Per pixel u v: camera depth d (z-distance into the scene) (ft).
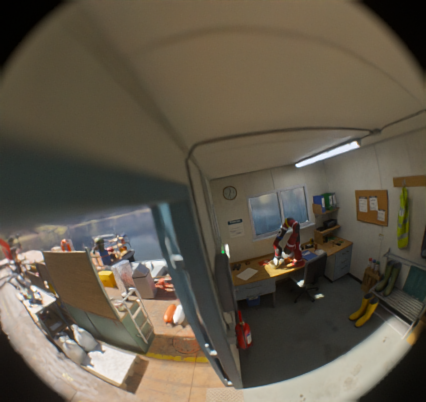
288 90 1.020
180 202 1.757
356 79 0.610
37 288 3.932
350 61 0.435
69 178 0.264
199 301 1.799
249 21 0.348
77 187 0.291
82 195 0.308
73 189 0.276
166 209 2.730
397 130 1.561
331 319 3.531
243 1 0.221
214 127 1.720
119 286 9.119
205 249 2.197
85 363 1.820
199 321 2.530
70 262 3.621
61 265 3.691
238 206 7.688
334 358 1.696
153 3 0.184
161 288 10.017
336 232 6.942
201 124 1.572
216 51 0.576
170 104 1.056
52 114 0.194
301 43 0.446
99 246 16.284
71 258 3.604
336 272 5.550
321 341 2.758
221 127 1.755
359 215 4.877
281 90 1.027
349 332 2.341
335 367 1.314
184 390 1.996
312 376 1.475
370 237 4.117
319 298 5.162
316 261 4.988
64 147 0.260
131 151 0.669
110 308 3.580
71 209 0.261
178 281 1.992
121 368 2.350
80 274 3.604
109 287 10.028
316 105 1.264
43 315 2.970
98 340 3.819
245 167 5.727
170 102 1.028
